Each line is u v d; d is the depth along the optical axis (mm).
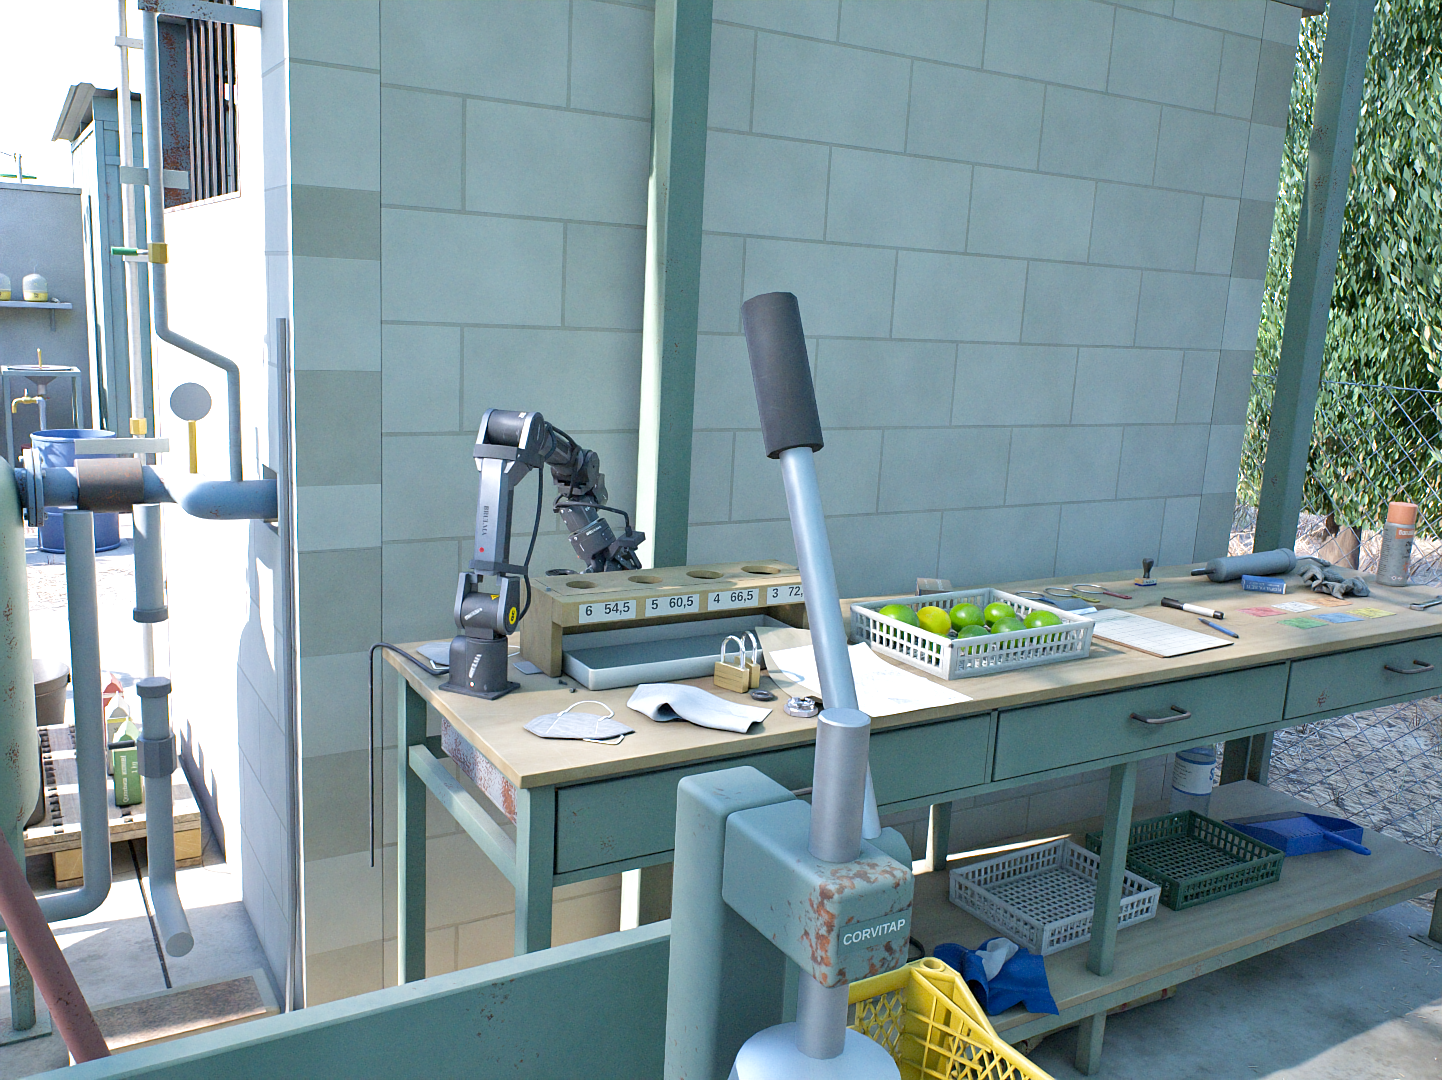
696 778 585
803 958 501
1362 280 5969
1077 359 3070
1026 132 2840
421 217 2170
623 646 2136
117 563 6170
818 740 503
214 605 3030
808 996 521
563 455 2042
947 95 2704
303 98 2032
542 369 2344
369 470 2212
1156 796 3590
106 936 2742
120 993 2530
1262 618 2620
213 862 3110
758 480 2649
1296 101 5688
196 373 3056
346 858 2337
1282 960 2904
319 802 2287
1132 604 2686
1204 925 2600
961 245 2807
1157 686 2244
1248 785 3401
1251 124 3226
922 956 2398
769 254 2551
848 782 498
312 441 2150
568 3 2229
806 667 2071
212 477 2938
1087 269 3026
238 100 2389
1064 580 2892
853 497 2792
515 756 1635
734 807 556
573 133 2282
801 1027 526
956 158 2751
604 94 2298
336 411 2161
